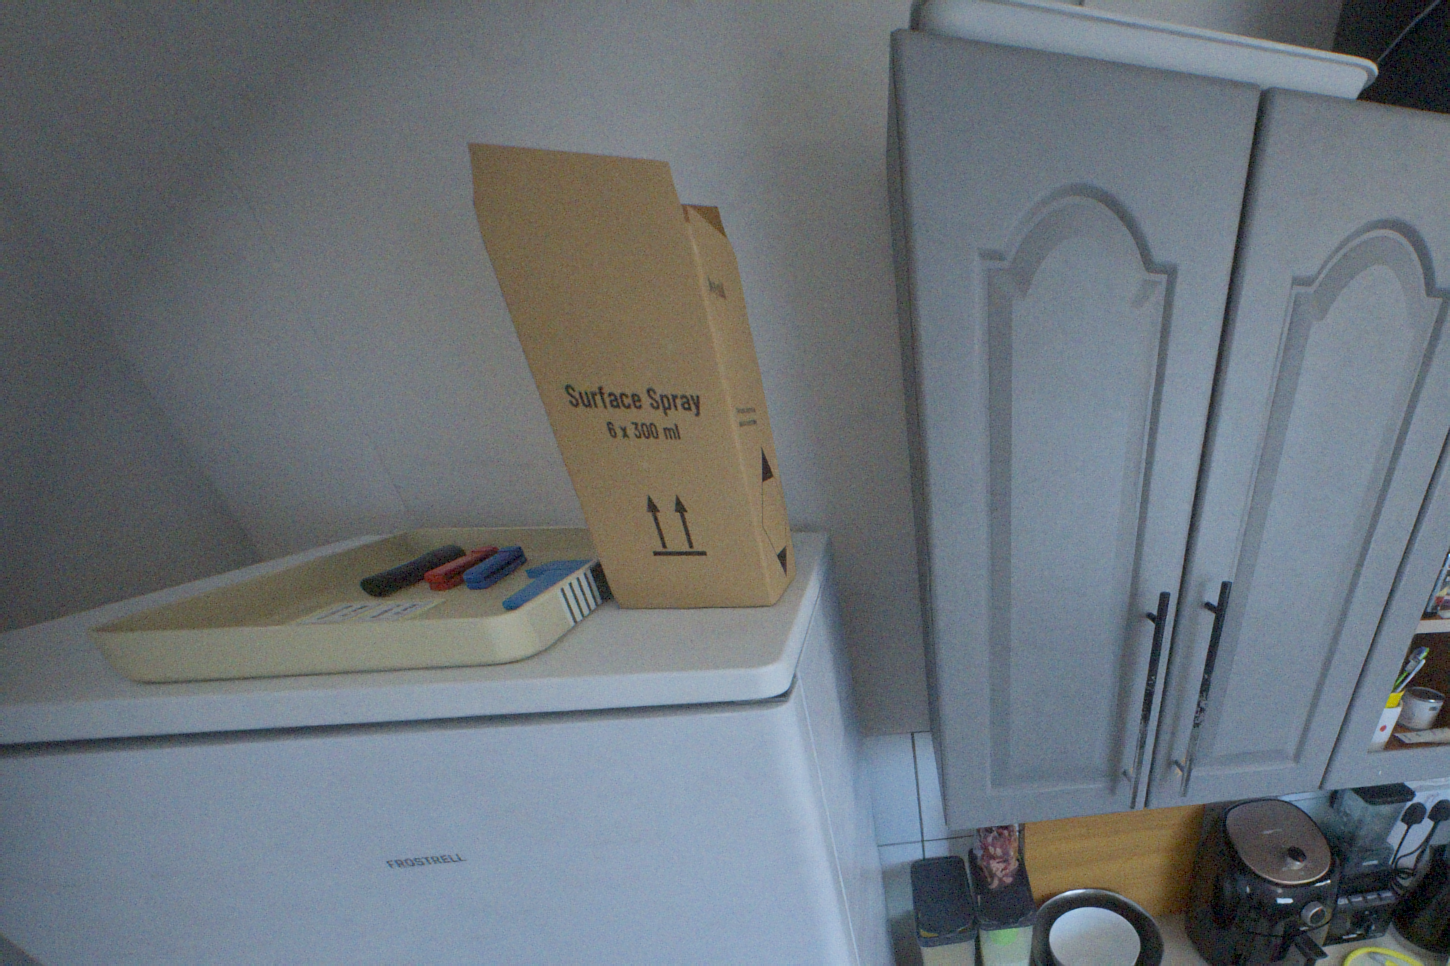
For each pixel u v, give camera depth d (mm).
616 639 441
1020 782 804
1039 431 572
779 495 554
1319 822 1434
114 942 410
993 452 577
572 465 438
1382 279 563
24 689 343
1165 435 597
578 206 368
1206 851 1250
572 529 621
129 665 344
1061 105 453
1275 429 621
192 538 669
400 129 583
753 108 624
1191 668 756
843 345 748
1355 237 544
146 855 383
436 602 483
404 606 470
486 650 384
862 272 714
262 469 696
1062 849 1267
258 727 359
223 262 605
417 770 390
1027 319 522
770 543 513
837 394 774
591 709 413
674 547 477
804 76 620
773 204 666
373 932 448
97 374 601
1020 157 463
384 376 675
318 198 596
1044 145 463
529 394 710
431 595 502
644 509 459
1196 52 462
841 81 627
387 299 643
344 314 643
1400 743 1049
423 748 383
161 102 546
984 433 568
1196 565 681
